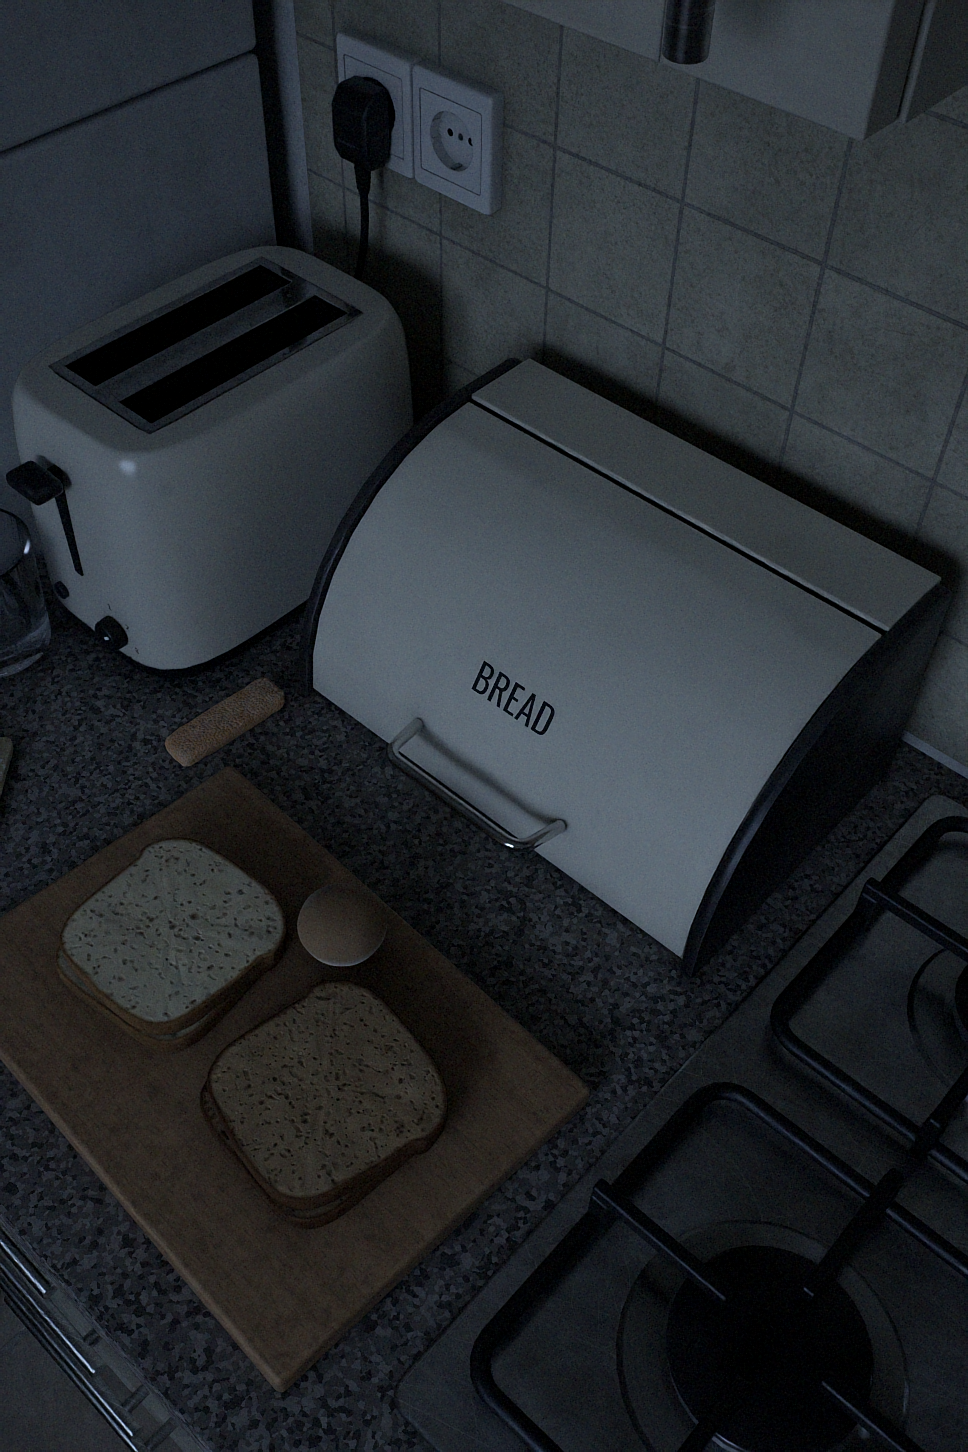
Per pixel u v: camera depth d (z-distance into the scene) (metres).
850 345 0.813
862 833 0.905
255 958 0.789
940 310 0.761
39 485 0.869
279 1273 0.695
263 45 1.033
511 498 0.876
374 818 0.906
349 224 1.065
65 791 0.917
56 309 0.977
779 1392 0.649
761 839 0.780
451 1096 0.759
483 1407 0.667
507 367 0.948
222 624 0.961
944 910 0.859
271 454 0.907
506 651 0.849
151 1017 0.762
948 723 0.926
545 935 0.850
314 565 1.001
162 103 0.954
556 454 0.893
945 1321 0.697
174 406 0.918
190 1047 0.776
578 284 0.935
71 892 0.843
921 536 0.855
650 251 0.877
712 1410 0.629
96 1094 0.757
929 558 0.860
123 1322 0.696
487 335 1.027
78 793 0.916
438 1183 0.727
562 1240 0.706
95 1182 0.743
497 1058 0.775
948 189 0.719
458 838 0.897
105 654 1.000
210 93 0.979
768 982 0.824
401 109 0.941
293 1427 0.665
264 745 0.946
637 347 0.930
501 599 0.855
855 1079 0.783
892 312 0.782
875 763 0.895
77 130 0.917
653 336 0.915
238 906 0.811
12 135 0.883
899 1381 0.675
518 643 0.845
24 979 0.803
